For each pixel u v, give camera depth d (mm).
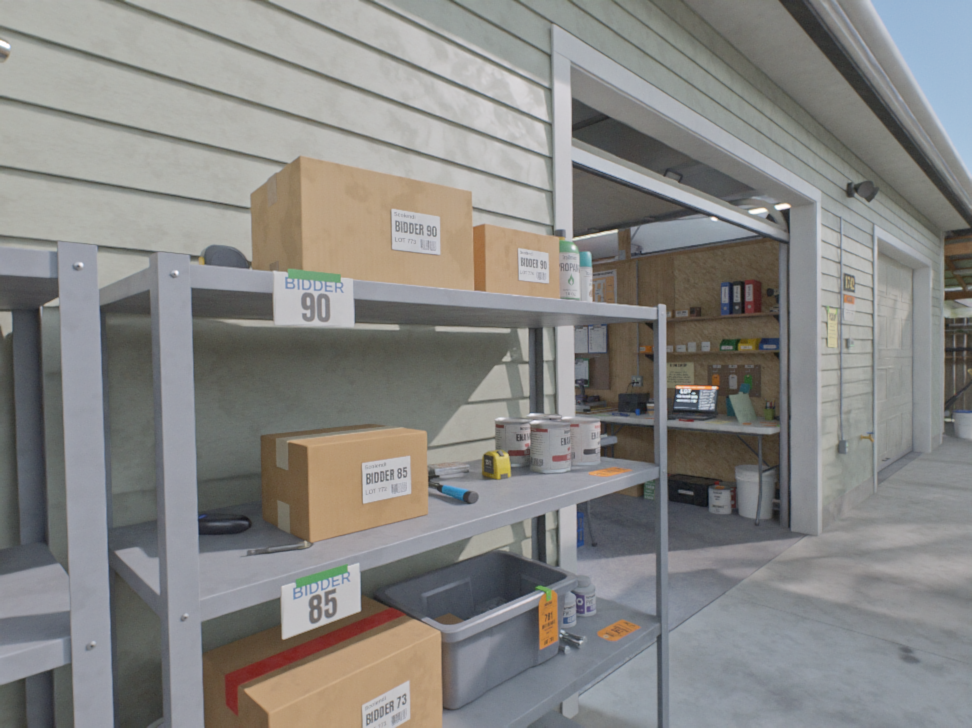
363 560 890
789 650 2464
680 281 5362
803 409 4030
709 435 5207
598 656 1371
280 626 1121
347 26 1403
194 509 714
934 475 5851
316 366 1360
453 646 1142
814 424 3983
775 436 4803
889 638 2553
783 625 2691
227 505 1213
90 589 638
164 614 706
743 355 4971
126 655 1084
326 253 928
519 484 1342
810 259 3971
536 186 1901
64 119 1017
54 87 1002
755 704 2090
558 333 1964
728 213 3355
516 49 1836
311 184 911
